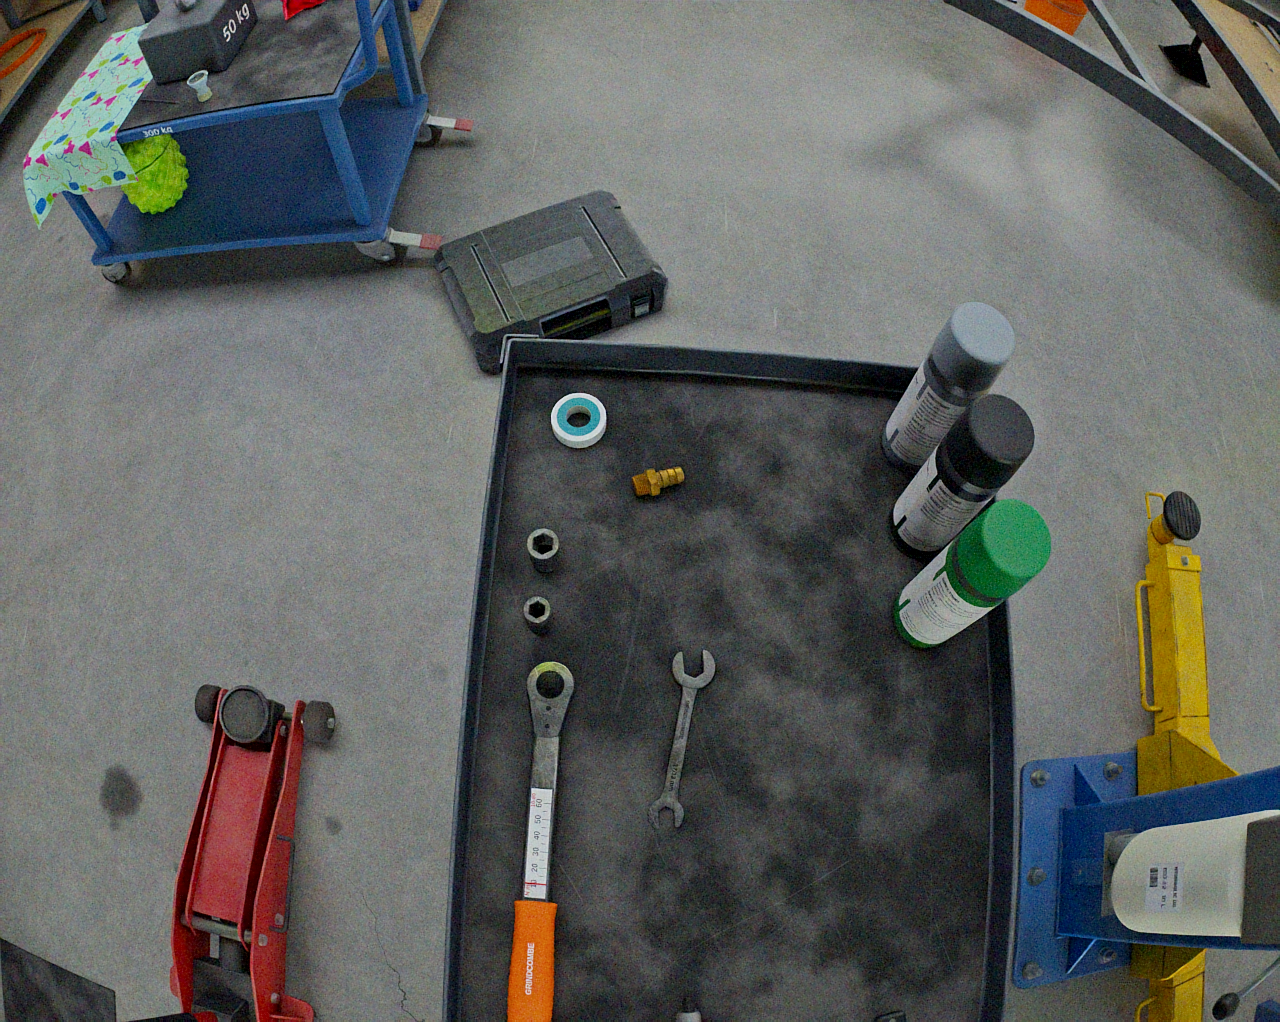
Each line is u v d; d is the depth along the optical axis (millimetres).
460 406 1772
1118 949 1302
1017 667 1563
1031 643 1583
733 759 688
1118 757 1467
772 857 656
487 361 1741
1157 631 1511
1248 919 596
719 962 620
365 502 1685
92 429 1753
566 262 1795
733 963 620
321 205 1799
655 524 769
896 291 1914
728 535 766
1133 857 893
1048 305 1923
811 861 654
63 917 1299
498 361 1751
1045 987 1298
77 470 1710
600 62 2245
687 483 785
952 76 2300
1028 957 1314
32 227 2058
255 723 1381
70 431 1752
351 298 1887
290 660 1554
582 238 1823
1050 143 2197
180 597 1596
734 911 638
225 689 1465
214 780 1341
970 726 697
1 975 1208
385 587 1616
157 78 1399
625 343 792
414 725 1513
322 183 1830
